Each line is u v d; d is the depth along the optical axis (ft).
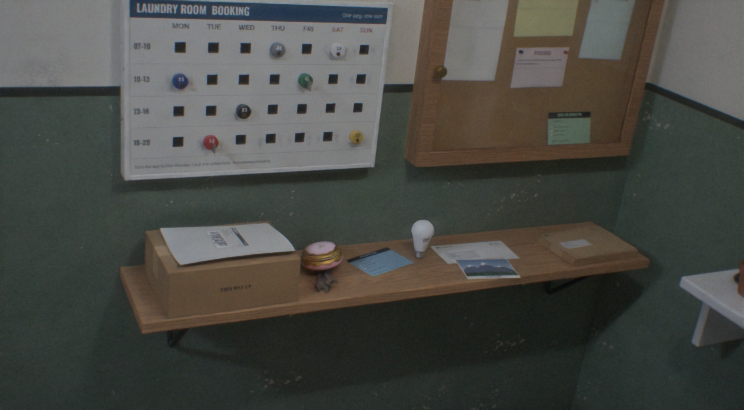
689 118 7.858
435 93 7.013
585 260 7.663
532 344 9.044
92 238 6.481
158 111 6.163
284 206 7.088
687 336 8.069
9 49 5.708
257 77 6.385
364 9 6.540
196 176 6.480
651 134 8.306
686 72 7.851
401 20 6.873
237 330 7.374
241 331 7.396
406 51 7.005
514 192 8.103
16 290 6.386
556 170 8.220
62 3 5.736
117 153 6.304
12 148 5.969
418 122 7.133
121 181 6.402
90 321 6.746
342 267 7.090
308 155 6.831
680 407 8.215
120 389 7.107
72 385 6.901
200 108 6.290
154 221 6.643
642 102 8.351
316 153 6.855
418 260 7.380
